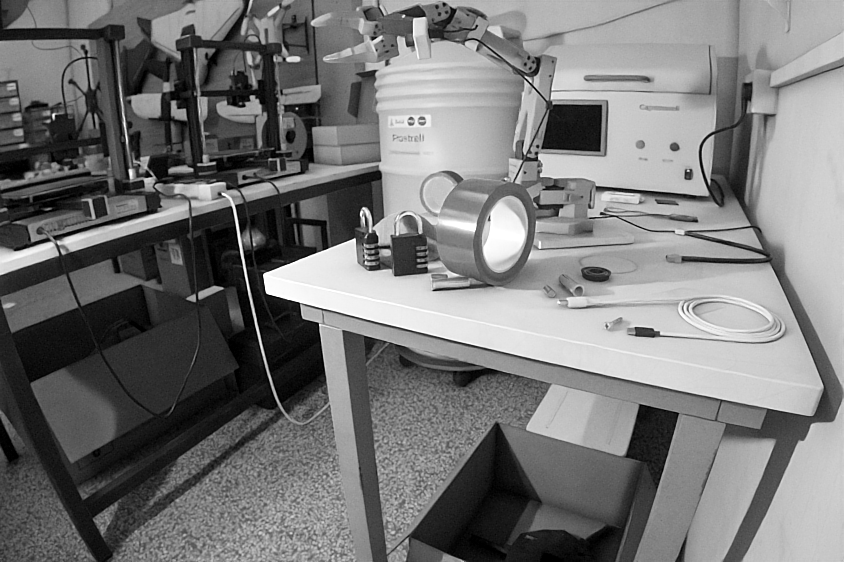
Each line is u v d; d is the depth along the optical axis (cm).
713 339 35.6
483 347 45.7
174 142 282.0
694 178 93.4
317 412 151.4
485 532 102.2
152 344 130.1
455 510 95.4
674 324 38.9
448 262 48.9
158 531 100.5
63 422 102.9
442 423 144.4
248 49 143.2
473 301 45.9
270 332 154.9
